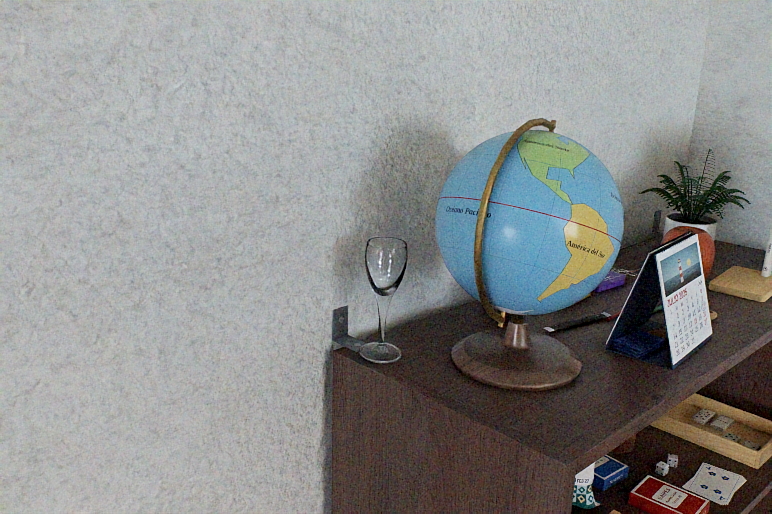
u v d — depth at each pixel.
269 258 0.813
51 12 0.602
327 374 0.917
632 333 0.925
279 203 0.805
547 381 0.799
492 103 1.016
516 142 0.759
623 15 1.193
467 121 0.989
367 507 0.889
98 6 0.627
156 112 0.684
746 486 1.167
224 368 0.805
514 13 1.005
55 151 0.630
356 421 0.873
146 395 0.746
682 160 1.462
